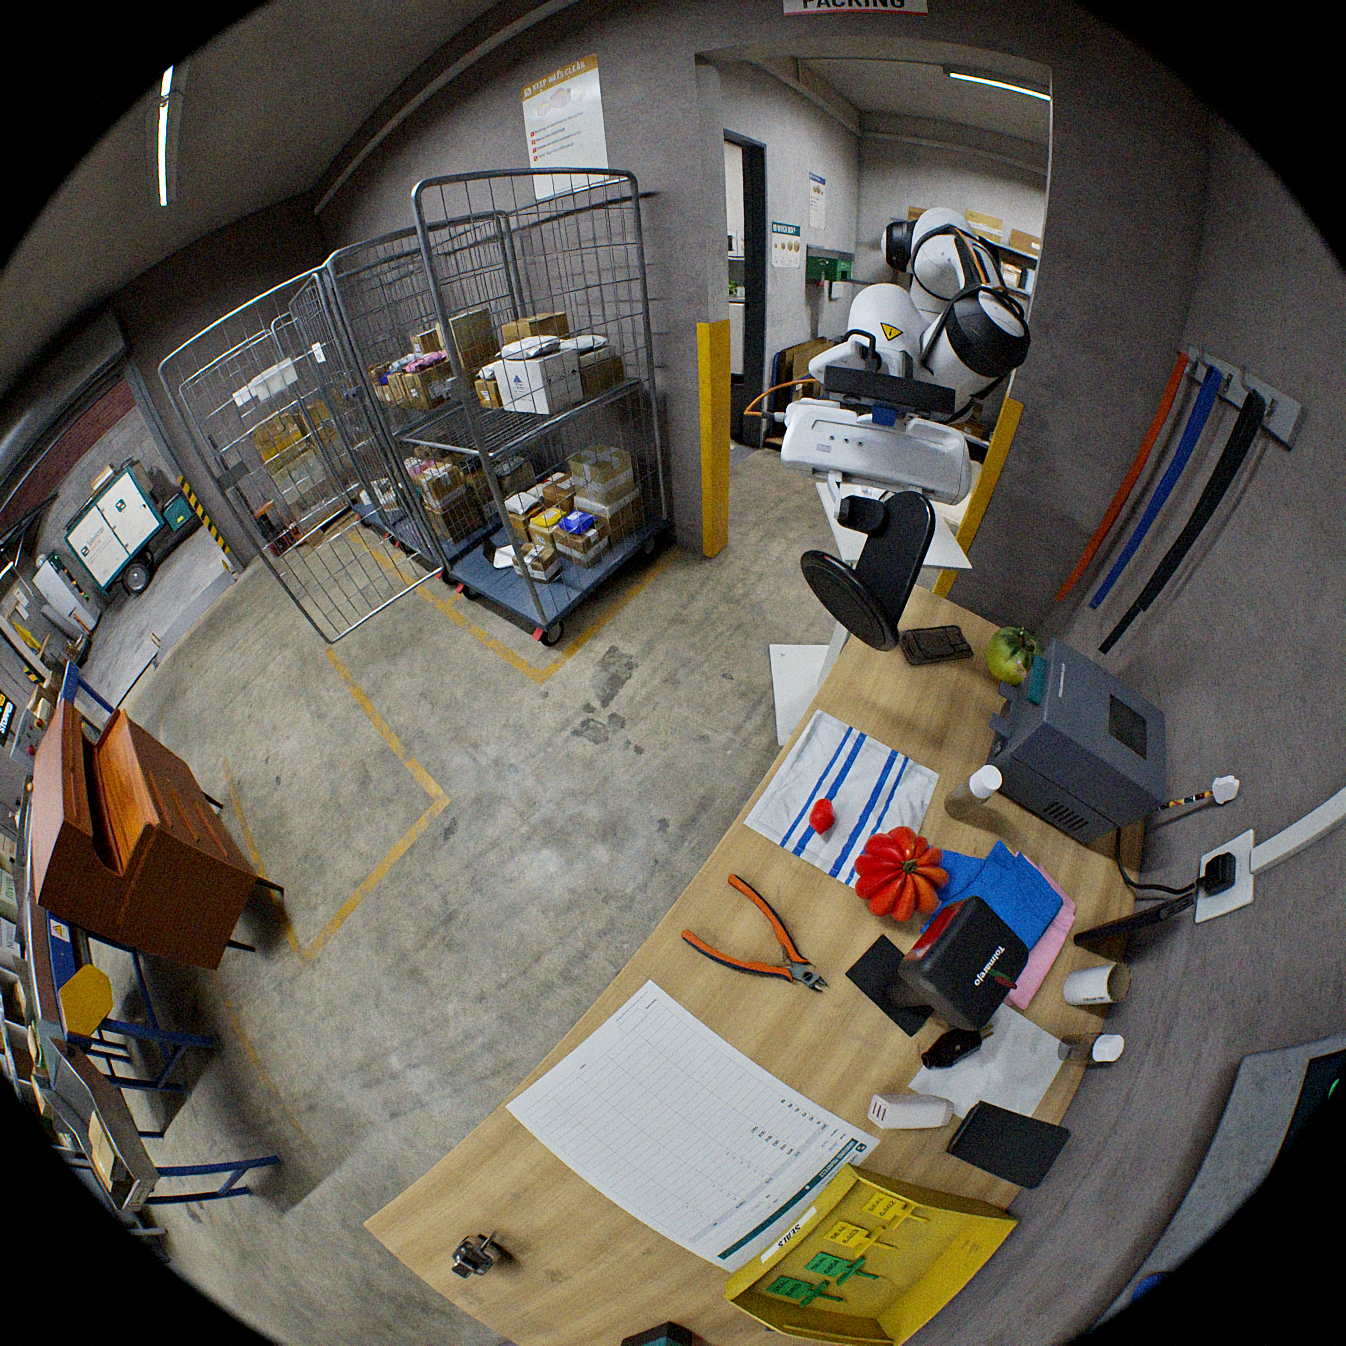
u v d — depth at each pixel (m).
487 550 1.840
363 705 1.708
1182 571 0.428
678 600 1.953
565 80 0.559
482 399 1.409
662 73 0.492
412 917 1.171
